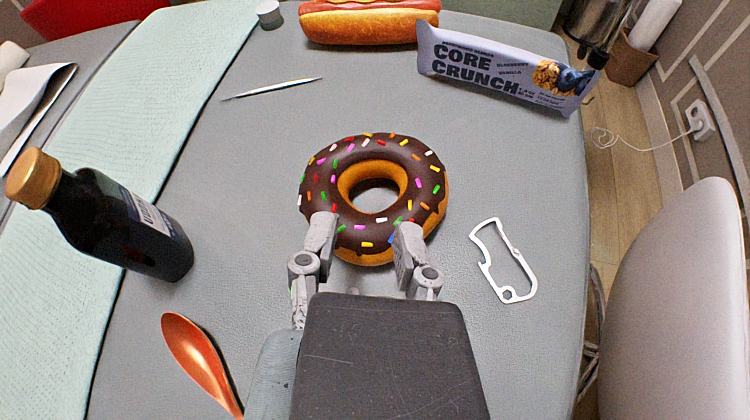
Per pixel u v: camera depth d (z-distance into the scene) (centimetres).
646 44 95.0
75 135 28.5
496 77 23.5
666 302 23.8
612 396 29.0
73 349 17.6
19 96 37.5
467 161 23.3
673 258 25.2
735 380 13.2
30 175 8.9
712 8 62.2
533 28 30.8
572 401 16.1
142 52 34.2
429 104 25.8
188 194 23.9
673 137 89.4
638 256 34.1
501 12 116.4
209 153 25.5
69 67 36.4
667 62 92.3
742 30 50.9
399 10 25.5
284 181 23.6
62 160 27.0
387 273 20.1
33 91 34.2
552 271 19.4
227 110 27.4
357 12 25.8
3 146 28.2
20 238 22.7
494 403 16.2
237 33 32.2
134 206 16.0
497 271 19.7
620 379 28.0
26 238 22.7
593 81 19.9
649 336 24.8
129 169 24.9
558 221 20.9
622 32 101.9
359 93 26.9
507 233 20.7
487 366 17.2
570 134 24.1
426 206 17.8
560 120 24.6
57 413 15.1
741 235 17.7
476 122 24.7
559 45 29.4
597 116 110.4
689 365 17.9
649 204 92.6
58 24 82.5
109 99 30.5
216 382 16.9
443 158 23.5
